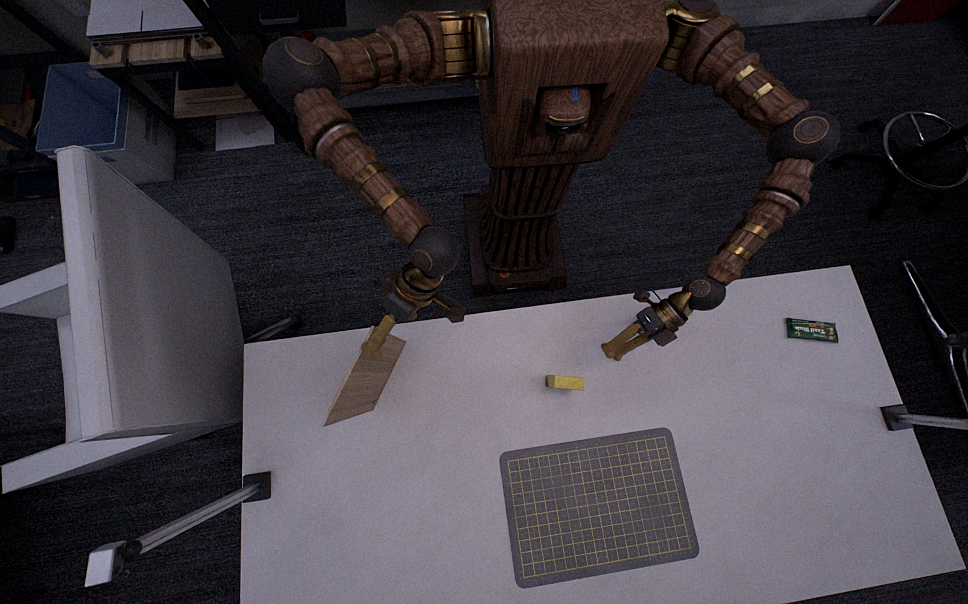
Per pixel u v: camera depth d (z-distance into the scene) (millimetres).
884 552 800
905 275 1786
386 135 1873
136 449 934
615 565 775
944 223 1860
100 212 705
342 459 808
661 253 1771
